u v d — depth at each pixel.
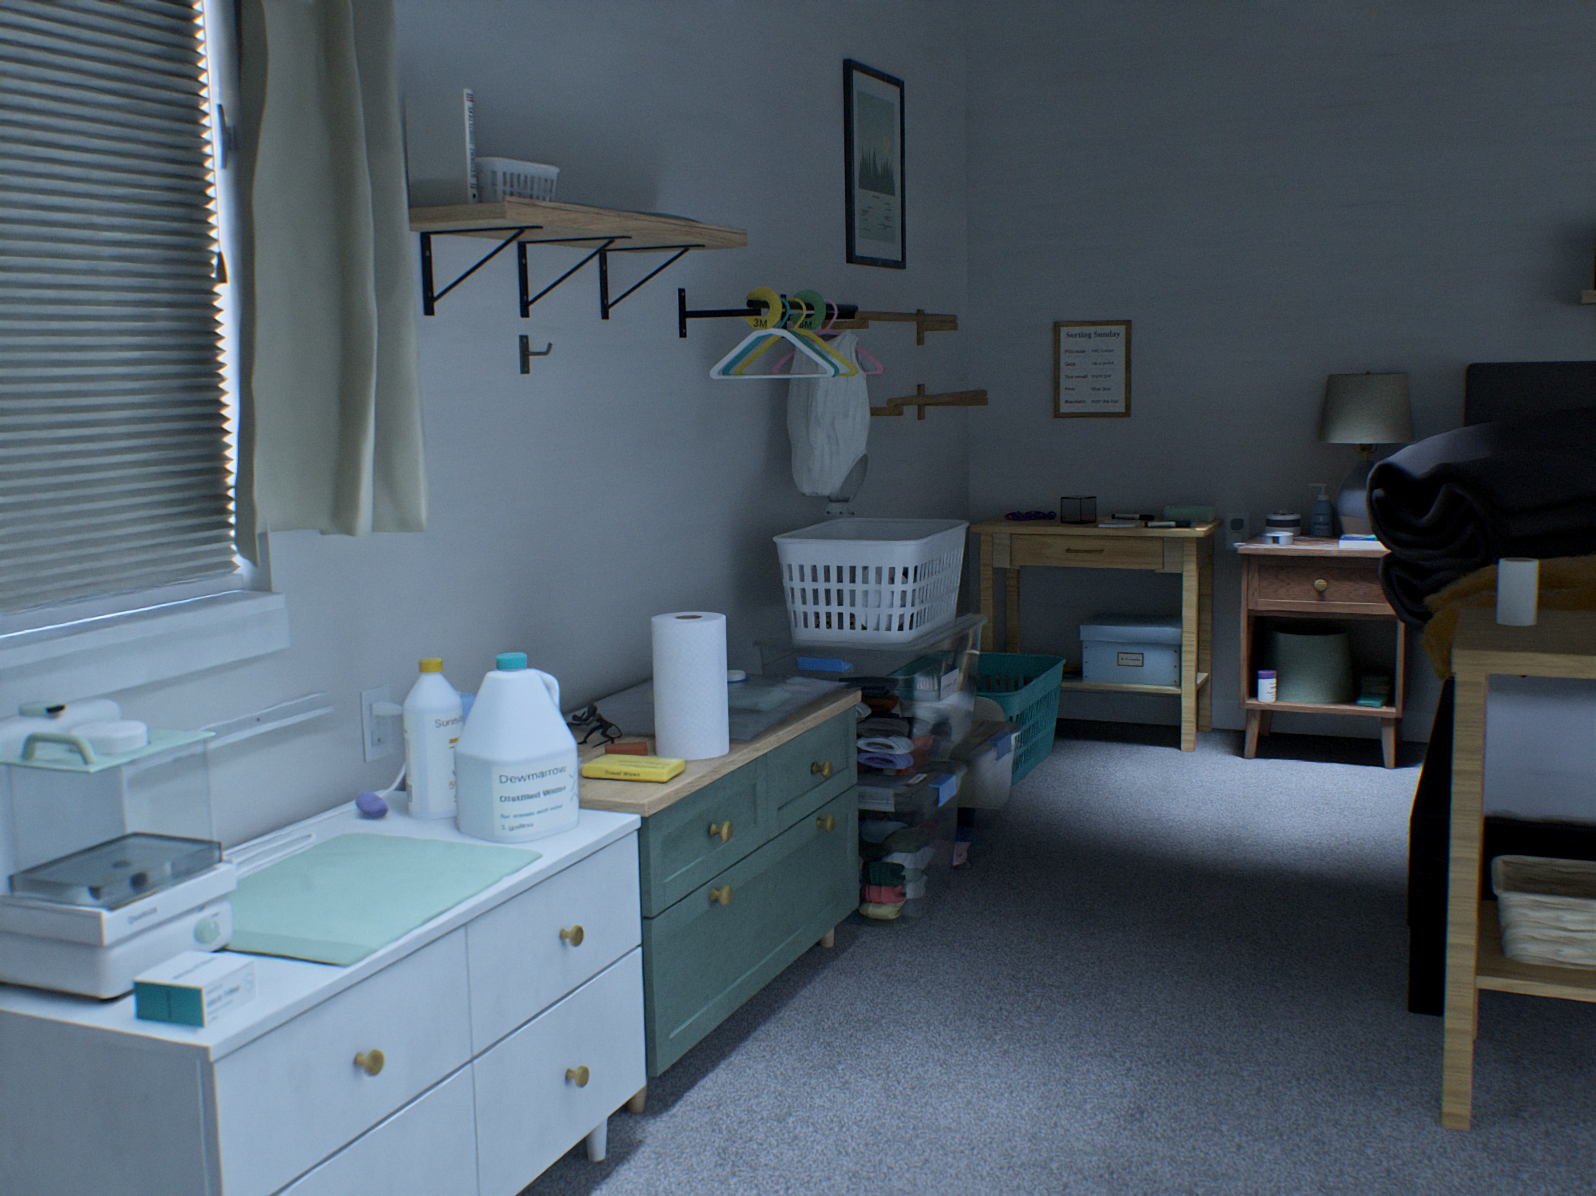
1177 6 5.052
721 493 3.811
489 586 2.966
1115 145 5.178
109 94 2.199
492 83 2.921
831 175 4.343
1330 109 4.922
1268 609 4.791
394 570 2.714
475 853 2.287
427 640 2.803
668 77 3.511
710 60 3.686
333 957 1.895
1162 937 3.423
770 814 2.984
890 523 4.022
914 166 4.921
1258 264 5.058
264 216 2.363
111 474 2.229
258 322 2.373
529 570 3.083
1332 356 5.010
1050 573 5.439
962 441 5.432
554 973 2.277
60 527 2.165
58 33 2.133
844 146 4.413
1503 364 4.741
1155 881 3.783
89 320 2.178
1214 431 5.174
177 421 2.324
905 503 4.951
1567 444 4.278
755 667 4.015
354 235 2.349
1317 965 3.252
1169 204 5.137
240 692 2.397
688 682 2.785
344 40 2.307
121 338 2.228
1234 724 5.258
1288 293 5.036
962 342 5.396
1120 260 5.218
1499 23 4.719
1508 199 4.769
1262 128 5.003
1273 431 5.105
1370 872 3.816
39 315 2.119
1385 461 4.239
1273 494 5.130
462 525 2.884
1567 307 4.746
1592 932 2.537
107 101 2.203
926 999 3.122
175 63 2.298
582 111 3.199
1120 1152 2.514
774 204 4.023
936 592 3.742
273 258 2.380
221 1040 1.688
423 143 2.631
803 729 3.094
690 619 2.810
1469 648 2.460
